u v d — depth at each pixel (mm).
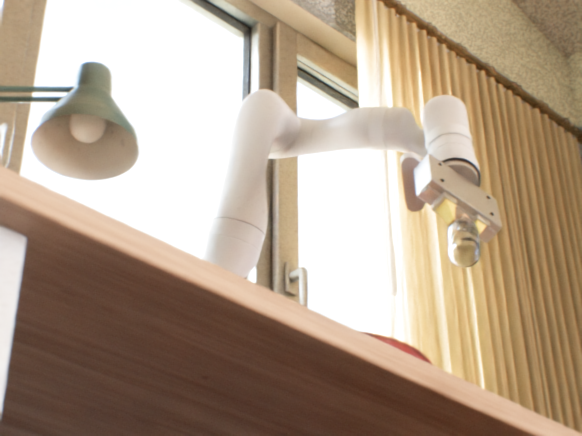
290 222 2458
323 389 1228
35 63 2182
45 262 1027
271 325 1118
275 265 2375
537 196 3028
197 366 1185
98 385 1219
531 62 3480
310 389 1228
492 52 3329
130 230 1027
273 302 1114
